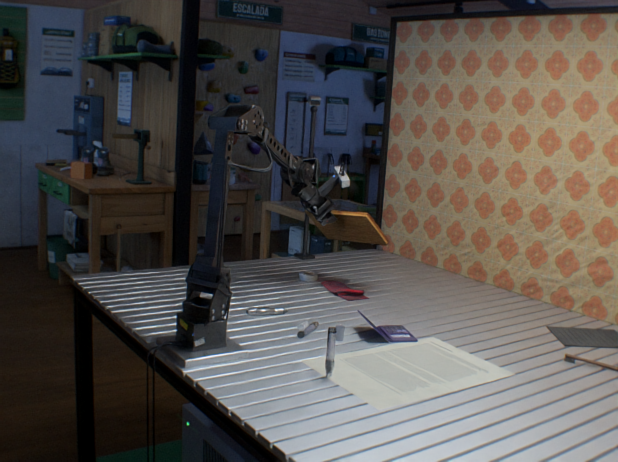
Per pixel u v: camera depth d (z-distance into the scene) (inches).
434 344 70.99
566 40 84.25
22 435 114.81
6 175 238.79
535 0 246.71
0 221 240.45
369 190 336.29
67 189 185.46
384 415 53.86
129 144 208.42
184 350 62.73
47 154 246.01
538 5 248.23
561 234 86.79
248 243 197.83
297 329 73.06
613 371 65.56
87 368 88.29
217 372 60.15
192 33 174.49
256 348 66.68
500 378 62.66
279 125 300.60
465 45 98.01
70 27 241.85
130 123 206.69
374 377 61.42
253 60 283.40
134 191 174.51
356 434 50.49
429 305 85.24
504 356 68.52
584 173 83.51
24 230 246.11
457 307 85.32
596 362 66.43
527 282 91.57
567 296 86.45
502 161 93.98
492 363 66.42
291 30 295.00
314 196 83.68
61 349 155.59
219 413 55.42
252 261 101.52
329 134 315.97
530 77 89.21
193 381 58.15
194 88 177.79
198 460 86.56
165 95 184.61
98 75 230.88
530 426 53.11
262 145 70.05
